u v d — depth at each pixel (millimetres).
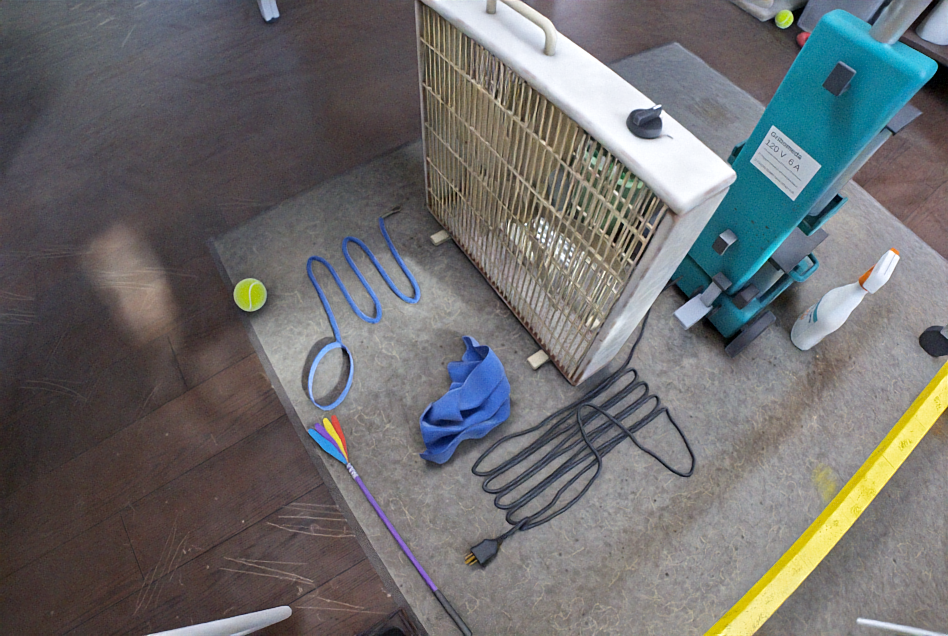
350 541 783
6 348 933
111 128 1270
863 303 1006
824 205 704
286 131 1238
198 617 710
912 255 1079
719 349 948
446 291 1004
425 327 966
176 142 1230
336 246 1054
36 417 862
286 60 1398
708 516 794
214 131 1246
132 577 733
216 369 923
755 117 1305
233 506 802
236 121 1263
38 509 777
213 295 1002
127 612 706
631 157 477
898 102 459
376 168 1163
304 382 909
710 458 844
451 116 764
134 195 1140
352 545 780
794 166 612
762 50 1504
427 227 1079
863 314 991
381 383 911
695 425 874
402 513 802
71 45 1505
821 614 706
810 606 713
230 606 722
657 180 462
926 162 1263
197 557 757
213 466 834
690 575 748
